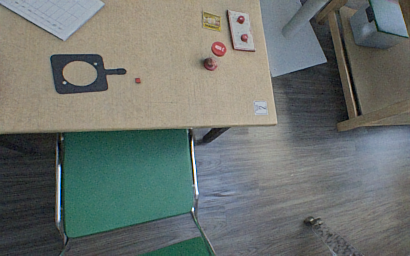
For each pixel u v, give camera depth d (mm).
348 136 2050
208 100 705
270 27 1883
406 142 2463
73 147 750
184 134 931
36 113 504
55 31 550
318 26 2204
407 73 2365
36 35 536
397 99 2162
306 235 1609
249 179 1500
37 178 1016
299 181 1686
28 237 962
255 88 799
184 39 714
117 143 814
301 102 1874
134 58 629
